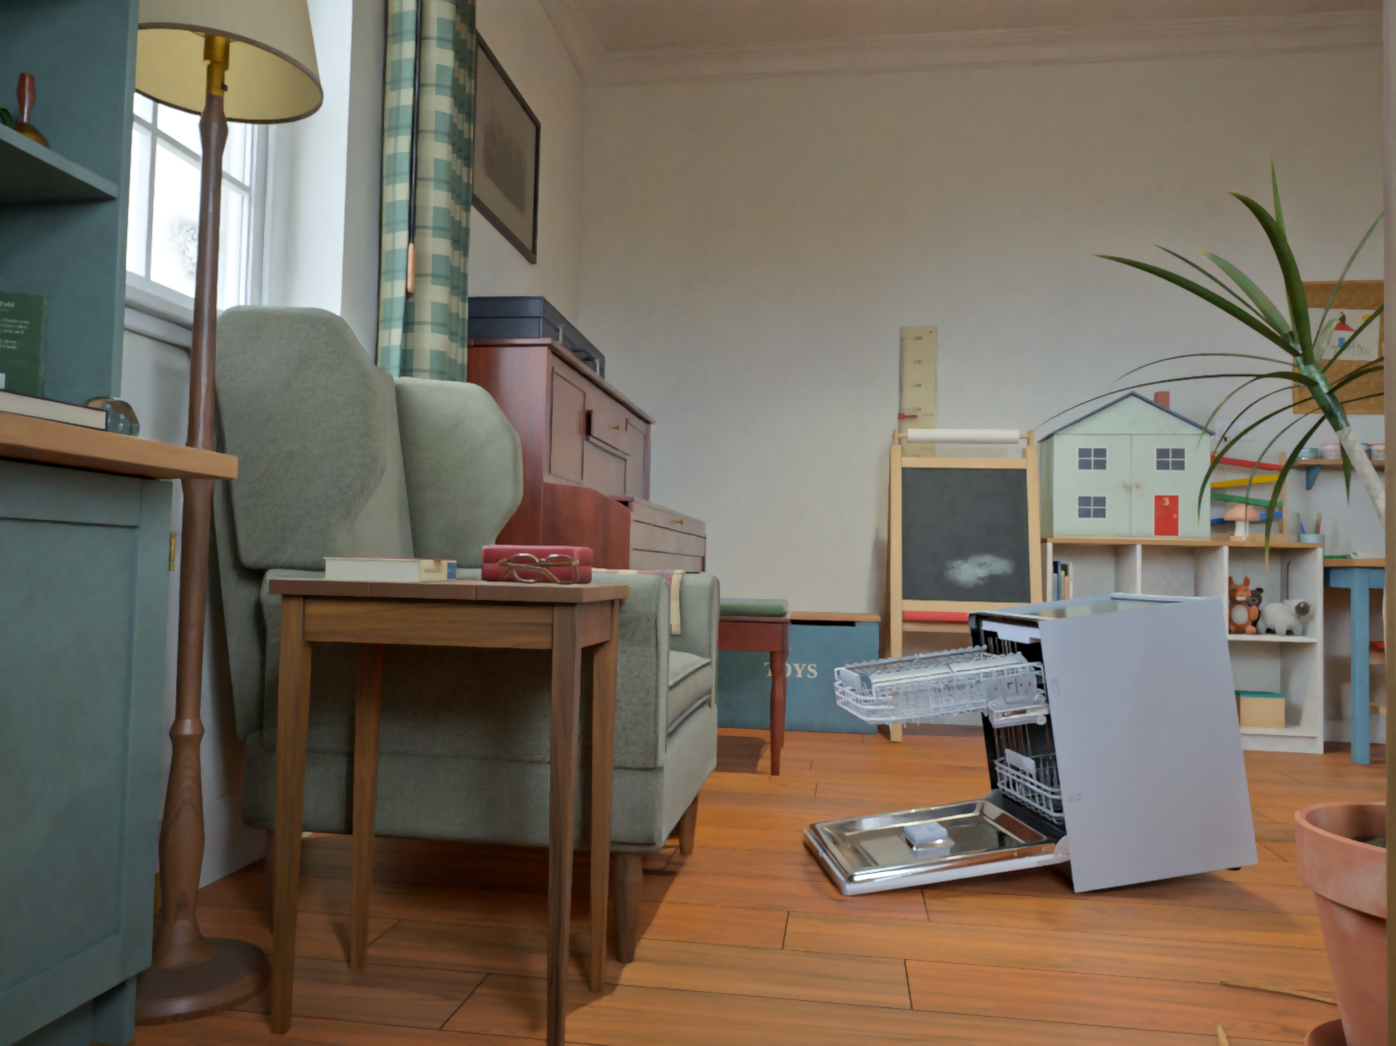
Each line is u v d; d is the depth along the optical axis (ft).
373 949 5.356
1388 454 0.894
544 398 8.965
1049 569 12.785
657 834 5.180
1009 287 14.157
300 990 4.824
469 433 7.690
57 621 3.782
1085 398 13.942
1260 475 13.569
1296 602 12.368
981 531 12.827
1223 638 6.685
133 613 4.158
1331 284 13.504
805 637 13.057
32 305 4.284
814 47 14.403
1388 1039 0.878
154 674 4.273
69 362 4.414
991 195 14.249
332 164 8.079
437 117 8.480
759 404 14.599
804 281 14.582
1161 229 13.893
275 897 4.387
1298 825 4.207
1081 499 12.907
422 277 8.418
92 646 3.960
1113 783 6.585
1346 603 13.345
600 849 4.904
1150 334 13.854
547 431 9.013
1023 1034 4.542
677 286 14.853
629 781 5.186
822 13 13.647
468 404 7.700
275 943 4.380
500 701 5.283
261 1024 4.462
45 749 3.735
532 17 12.645
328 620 4.413
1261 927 6.028
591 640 4.565
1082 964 5.383
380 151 8.647
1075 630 6.604
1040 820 7.129
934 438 13.159
